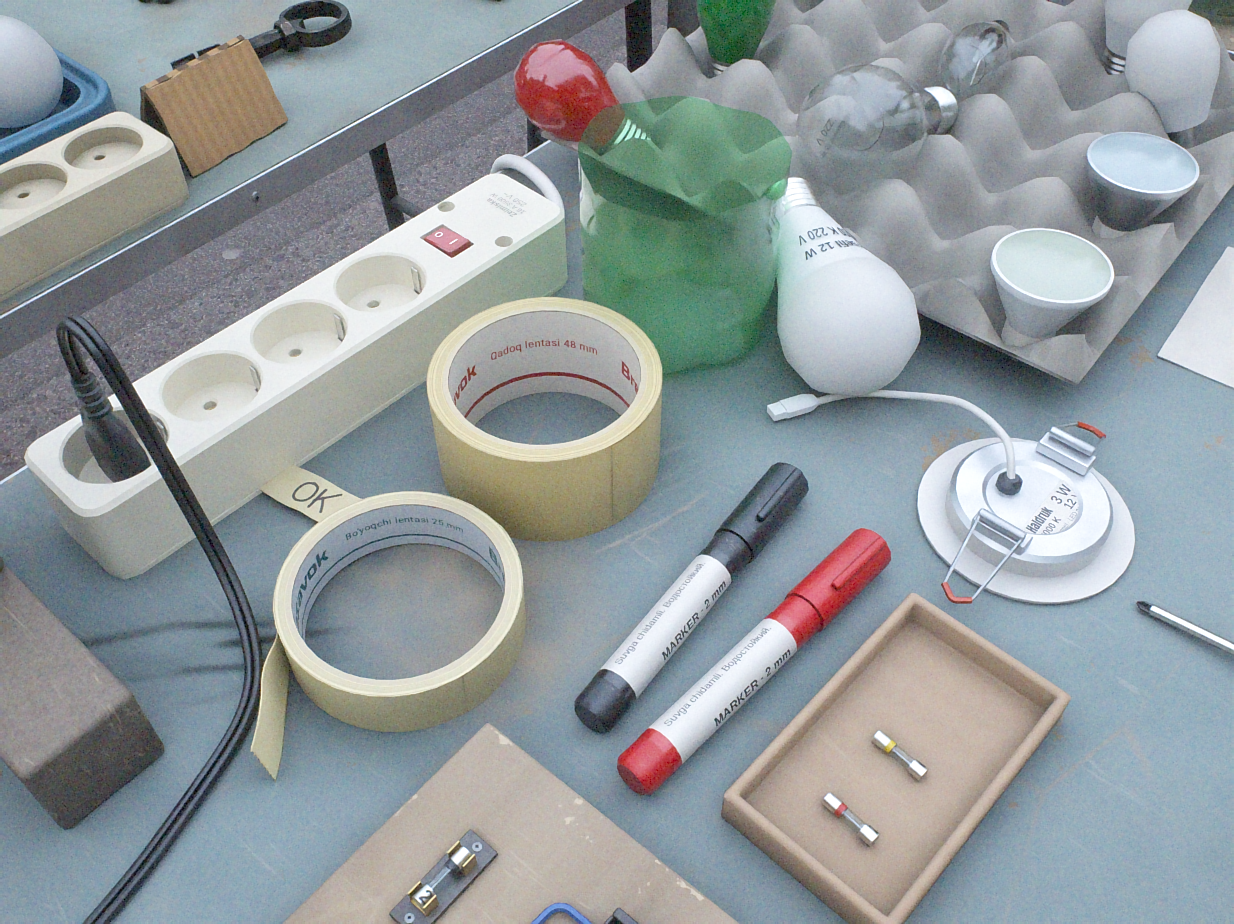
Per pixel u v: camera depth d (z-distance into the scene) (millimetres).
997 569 428
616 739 401
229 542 459
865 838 369
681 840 377
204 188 617
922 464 484
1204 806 384
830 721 401
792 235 507
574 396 512
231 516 468
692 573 428
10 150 606
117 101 675
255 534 462
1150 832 378
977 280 524
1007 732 397
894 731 398
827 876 352
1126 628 430
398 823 358
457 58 705
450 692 393
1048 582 440
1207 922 358
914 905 350
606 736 402
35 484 480
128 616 436
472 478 443
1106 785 389
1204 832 378
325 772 393
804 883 364
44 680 372
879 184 548
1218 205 603
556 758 396
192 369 474
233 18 740
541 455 424
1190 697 411
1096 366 523
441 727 404
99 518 420
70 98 665
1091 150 543
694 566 431
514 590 412
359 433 498
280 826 381
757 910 361
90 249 580
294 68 698
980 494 455
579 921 335
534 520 448
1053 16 693
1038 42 653
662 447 492
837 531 461
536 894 343
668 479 480
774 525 448
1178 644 425
